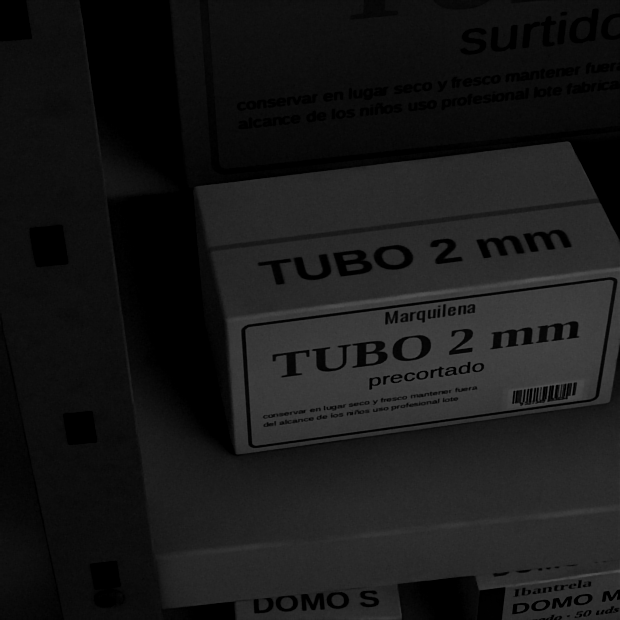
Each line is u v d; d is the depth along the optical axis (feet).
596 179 2.287
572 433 1.956
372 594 2.896
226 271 1.831
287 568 1.880
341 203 1.911
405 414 1.937
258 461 1.933
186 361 2.050
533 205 1.903
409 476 1.913
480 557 1.910
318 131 2.244
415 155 2.300
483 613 2.950
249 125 2.219
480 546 1.895
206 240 1.871
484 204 1.906
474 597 2.950
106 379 1.612
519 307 1.842
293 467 1.925
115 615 1.887
